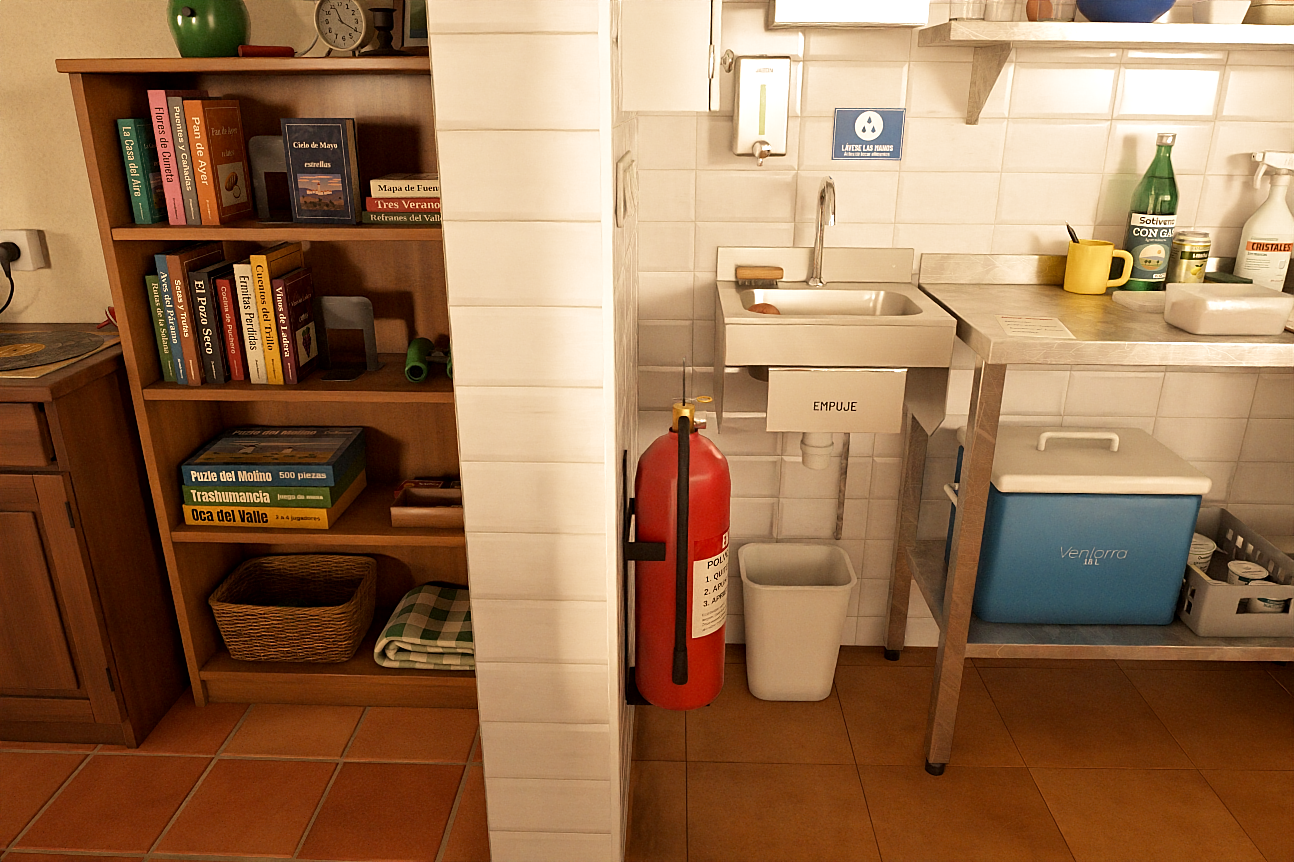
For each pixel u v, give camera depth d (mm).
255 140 1674
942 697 1699
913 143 1782
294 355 1719
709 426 1998
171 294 1673
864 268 1856
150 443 1742
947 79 1740
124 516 1775
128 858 1560
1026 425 1977
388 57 1480
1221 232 1824
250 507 1818
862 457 2017
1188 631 1698
